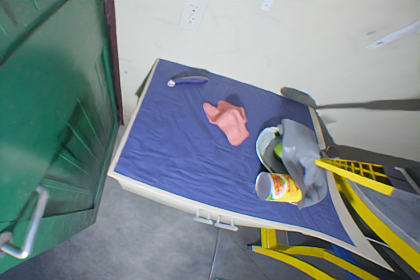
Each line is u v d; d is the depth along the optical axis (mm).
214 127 502
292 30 401
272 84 581
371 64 359
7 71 216
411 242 366
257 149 441
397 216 390
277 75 542
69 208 566
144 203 1098
